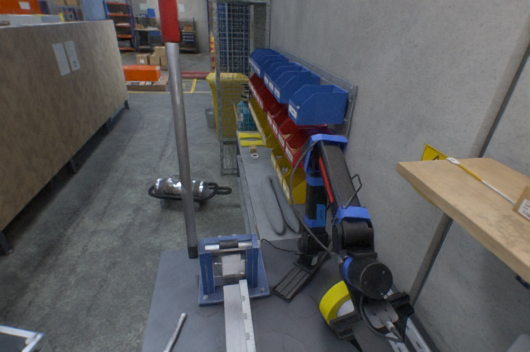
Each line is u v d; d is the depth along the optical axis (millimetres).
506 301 539
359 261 512
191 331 714
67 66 2996
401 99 810
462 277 635
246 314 693
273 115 1703
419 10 721
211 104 5596
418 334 726
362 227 547
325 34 1321
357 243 550
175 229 2362
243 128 3049
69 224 2359
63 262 2007
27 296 1762
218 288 813
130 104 5398
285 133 1432
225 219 2506
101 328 1606
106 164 3290
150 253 2117
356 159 1092
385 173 907
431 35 686
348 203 567
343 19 1135
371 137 977
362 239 546
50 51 2700
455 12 616
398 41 809
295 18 1772
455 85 626
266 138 1894
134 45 11877
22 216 2421
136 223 2407
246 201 2146
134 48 11930
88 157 3423
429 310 744
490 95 548
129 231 2317
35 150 2397
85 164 3268
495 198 401
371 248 560
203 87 6888
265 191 1708
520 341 480
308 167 751
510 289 530
